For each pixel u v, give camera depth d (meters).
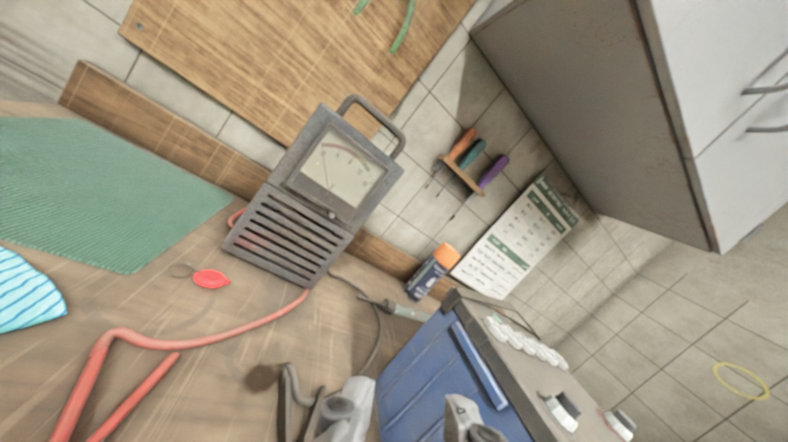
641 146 0.424
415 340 0.305
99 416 0.157
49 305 0.175
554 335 1.080
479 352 0.233
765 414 0.685
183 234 0.312
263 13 0.380
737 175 0.427
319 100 0.449
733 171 0.419
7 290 0.170
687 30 0.280
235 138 0.449
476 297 0.295
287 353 0.277
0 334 0.159
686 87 0.314
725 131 0.371
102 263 0.225
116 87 0.365
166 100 0.401
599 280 0.994
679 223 0.538
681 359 0.836
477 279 0.761
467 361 0.237
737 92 0.343
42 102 0.365
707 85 0.322
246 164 0.454
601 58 0.338
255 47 0.394
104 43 0.357
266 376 0.241
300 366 0.274
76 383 0.160
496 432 0.074
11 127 0.278
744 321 0.786
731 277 0.853
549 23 0.347
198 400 0.194
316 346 0.311
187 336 0.225
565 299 0.984
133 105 0.378
